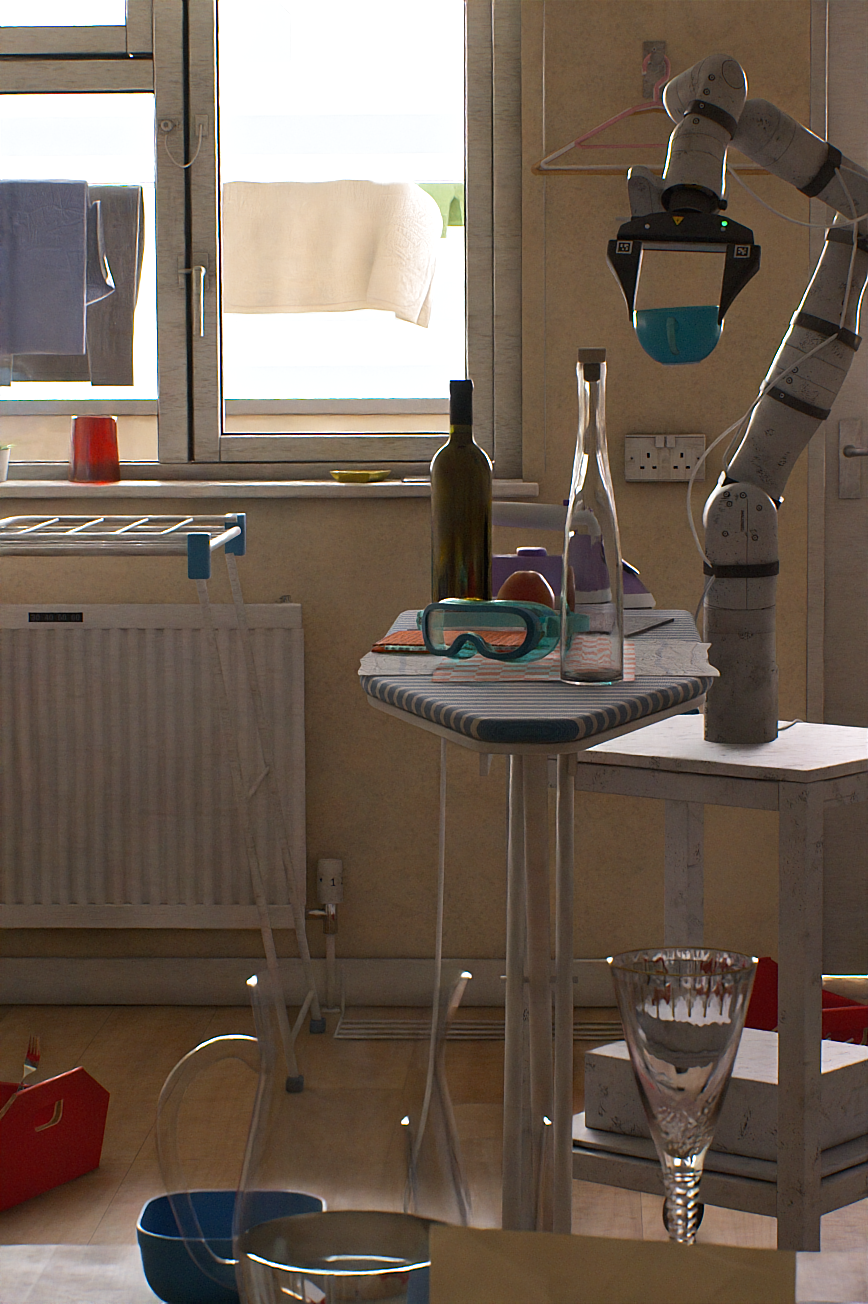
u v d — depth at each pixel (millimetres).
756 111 4055
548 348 6043
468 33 6142
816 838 3998
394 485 6047
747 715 4218
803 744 4214
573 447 6059
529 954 3719
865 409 6283
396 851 6149
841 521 6306
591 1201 4796
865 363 6275
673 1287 1184
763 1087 4136
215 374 6227
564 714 3136
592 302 6031
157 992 6184
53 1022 6045
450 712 3193
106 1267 1828
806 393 4188
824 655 6333
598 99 5994
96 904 6093
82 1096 4923
